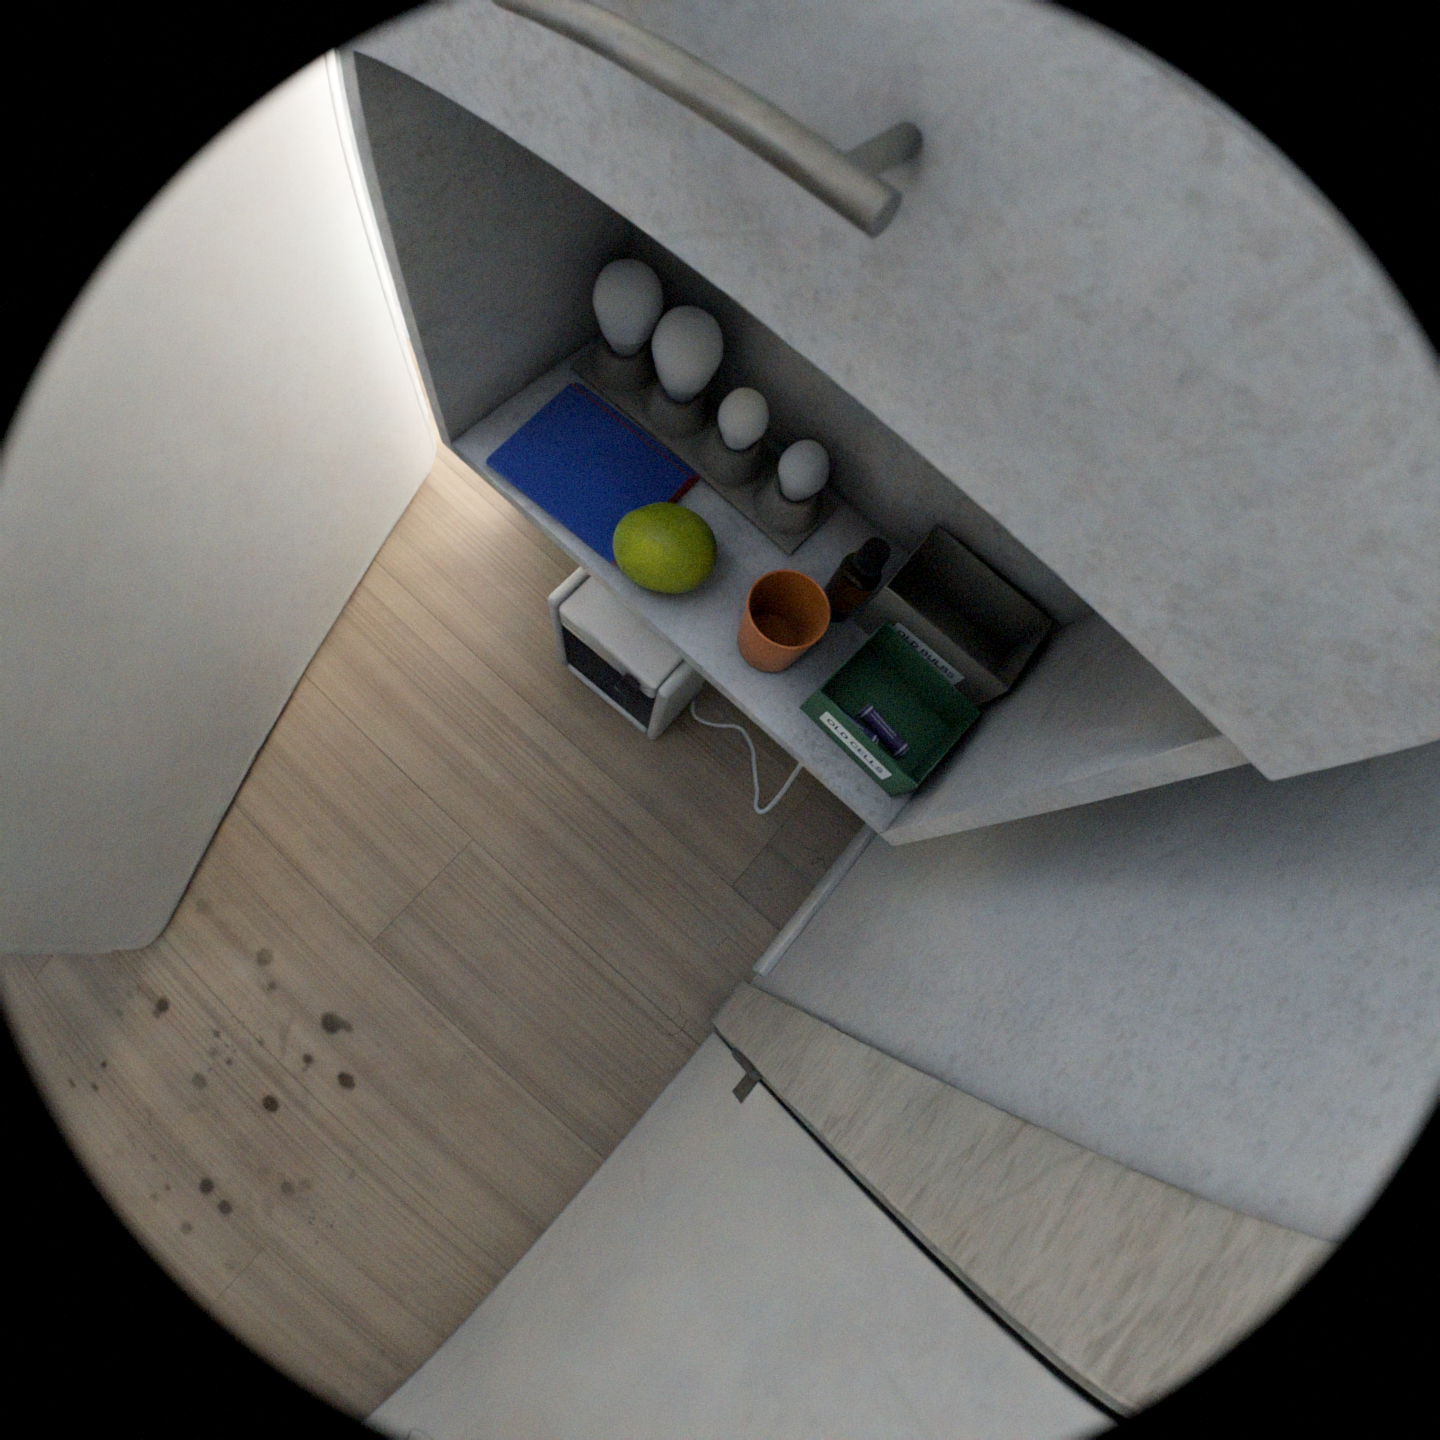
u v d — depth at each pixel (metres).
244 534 0.694
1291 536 0.156
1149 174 0.120
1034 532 0.213
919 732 0.573
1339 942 0.238
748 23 0.145
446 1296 0.781
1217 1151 0.219
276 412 0.660
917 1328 0.266
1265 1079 0.225
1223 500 0.162
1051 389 0.173
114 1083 0.759
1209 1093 0.242
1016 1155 0.285
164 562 0.596
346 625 0.972
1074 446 0.181
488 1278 0.797
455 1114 0.842
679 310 0.505
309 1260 0.758
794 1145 0.491
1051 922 0.436
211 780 0.808
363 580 0.993
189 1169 0.754
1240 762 0.243
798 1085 0.533
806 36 0.140
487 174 0.386
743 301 0.221
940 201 0.154
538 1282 0.687
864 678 0.576
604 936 0.935
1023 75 0.120
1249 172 0.106
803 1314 0.331
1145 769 0.284
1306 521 0.150
